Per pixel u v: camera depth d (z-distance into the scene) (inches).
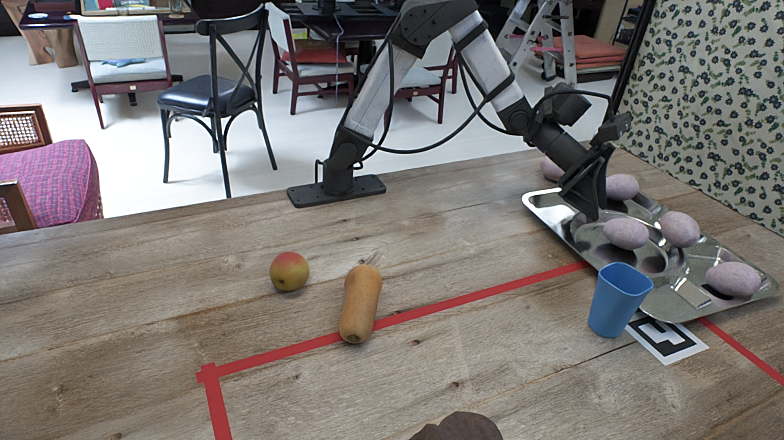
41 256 31.99
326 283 31.82
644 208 42.11
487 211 40.37
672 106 46.85
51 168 71.48
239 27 86.00
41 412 23.09
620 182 41.53
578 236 38.27
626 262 35.94
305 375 25.85
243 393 24.69
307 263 30.67
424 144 128.43
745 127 41.59
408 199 41.03
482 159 48.13
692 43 44.18
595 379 27.00
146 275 31.23
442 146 128.22
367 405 24.63
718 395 26.71
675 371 27.87
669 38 45.97
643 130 50.22
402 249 35.35
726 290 32.44
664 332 30.35
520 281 33.36
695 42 43.92
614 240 36.69
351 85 140.80
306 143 123.98
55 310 28.30
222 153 94.56
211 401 24.18
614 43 207.40
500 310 30.92
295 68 130.94
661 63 47.14
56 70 153.20
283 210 38.36
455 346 28.22
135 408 23.59
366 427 23.64
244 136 124.71
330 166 37.97
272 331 28.16
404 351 27.65
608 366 27.82
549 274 34.20
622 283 29.67
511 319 30.33
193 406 23.90
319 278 32.16
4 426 22.40
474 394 25.63
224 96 93.37
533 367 27.37
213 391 24.65
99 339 26.82
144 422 23.04
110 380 24.76
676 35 45.38
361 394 25.14
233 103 93.77
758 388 27.30
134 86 121.41
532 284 33.20
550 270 34.58
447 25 31.98
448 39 125.29
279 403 24.37
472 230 37.96
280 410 24.06
